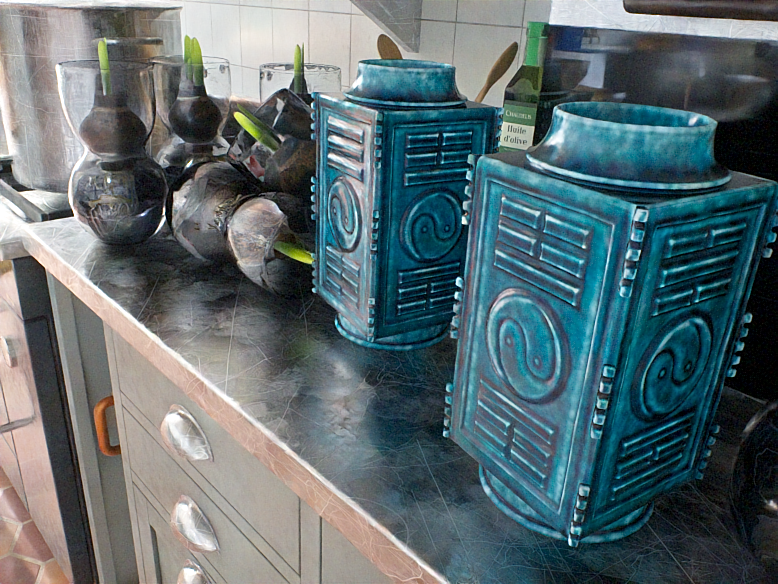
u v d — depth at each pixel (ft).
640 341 1.252
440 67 2.186
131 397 2.898
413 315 2.225
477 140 2.088
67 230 3.246
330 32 4.868
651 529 1.557
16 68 3.556
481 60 3.937
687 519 1.593
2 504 5.638
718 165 1.278
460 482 1.679
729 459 1.814
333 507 1.656
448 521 1.551
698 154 1.223
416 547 1.474
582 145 1.249
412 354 2.270
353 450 1.777
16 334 3.727
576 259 1.234
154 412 2.723
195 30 6.274
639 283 1.169
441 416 1.940
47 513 4.376
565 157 1.272
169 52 3.846
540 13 3.577
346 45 4.774
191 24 6.302
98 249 3.033
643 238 1.126
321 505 1.699
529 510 1.529
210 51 6.165
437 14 4.097
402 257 2.112
